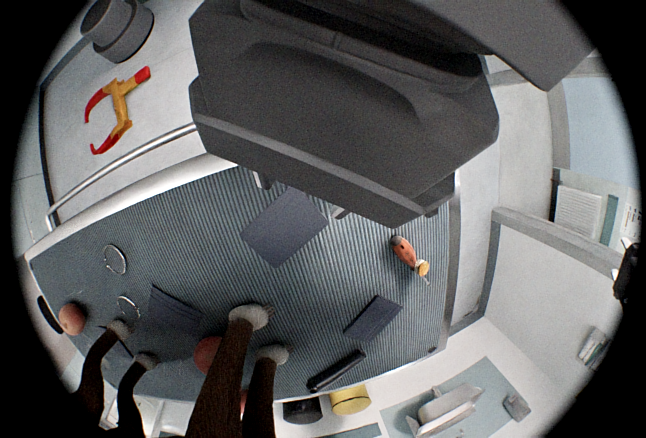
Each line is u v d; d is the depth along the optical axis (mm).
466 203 1358
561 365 606
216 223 274
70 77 585
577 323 578
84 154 805
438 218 331
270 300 318
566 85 949
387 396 1251
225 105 57
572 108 991
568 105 1027
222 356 208
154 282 277
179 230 266
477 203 1379
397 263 339
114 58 641
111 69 711
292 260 306
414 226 326
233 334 249
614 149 610
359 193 75
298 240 291
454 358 1371
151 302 276
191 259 280
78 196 855
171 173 248
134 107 839
